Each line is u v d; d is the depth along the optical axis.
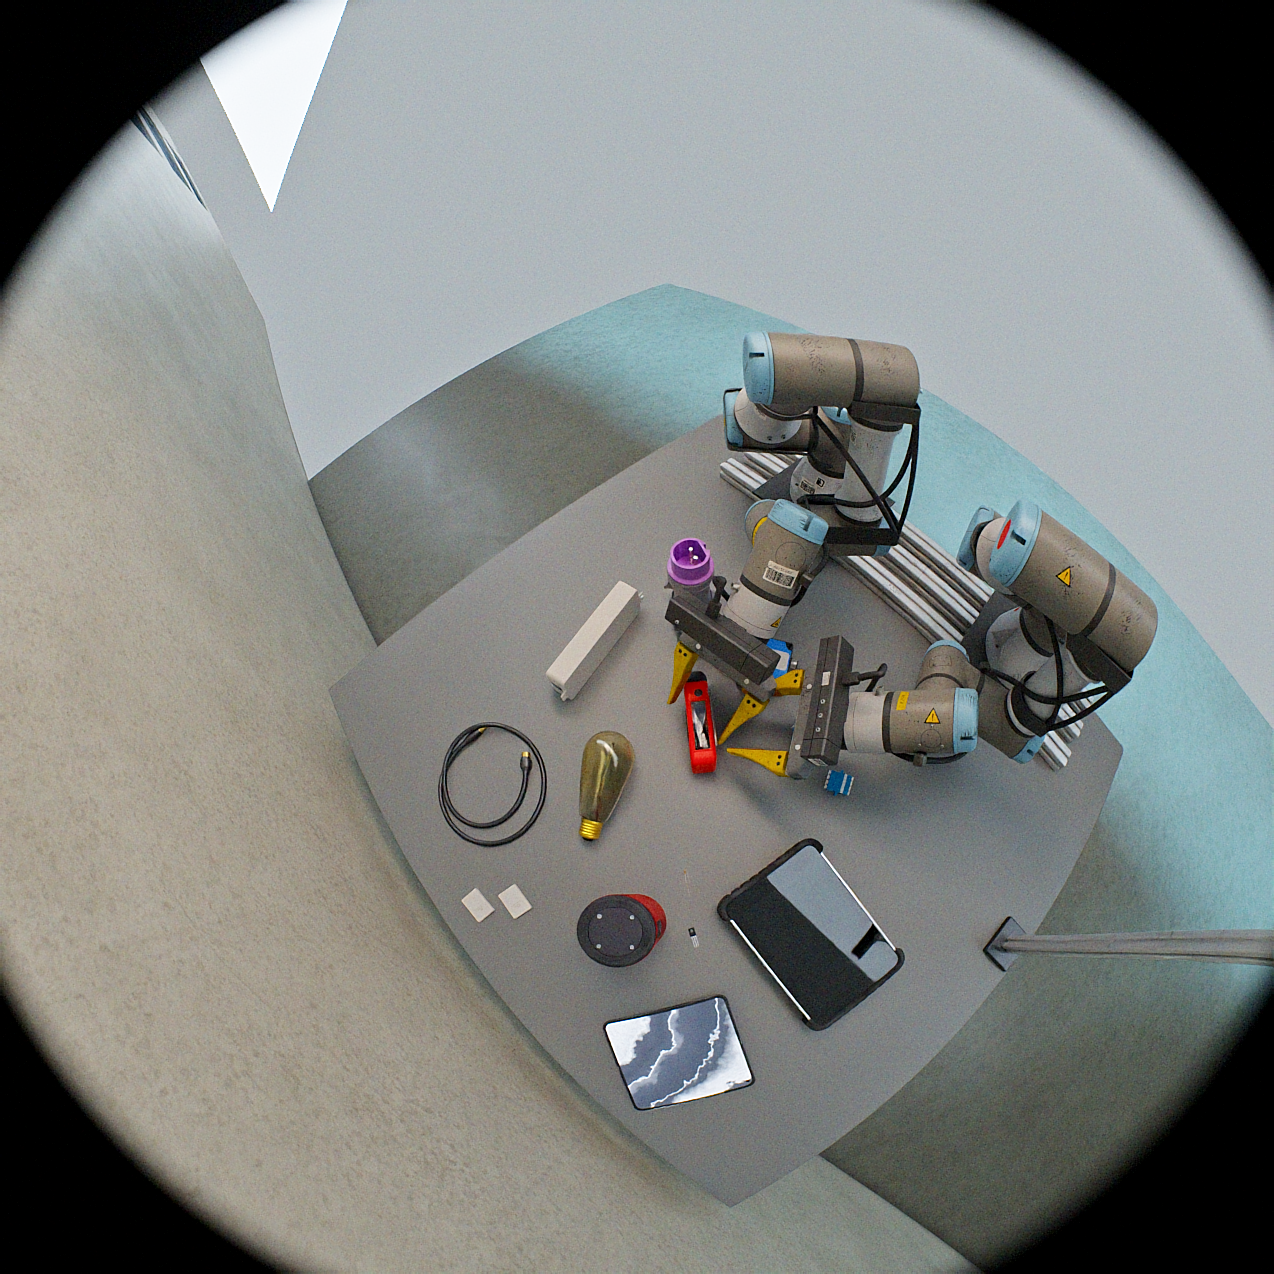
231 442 1.119
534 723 0.668
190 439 0.742
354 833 0.627
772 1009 0.448
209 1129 0.087
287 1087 0.163
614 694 0.676
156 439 0.543
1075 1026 0.703
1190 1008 0.524
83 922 0.110
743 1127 0.359
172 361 0.728
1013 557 0.286
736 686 0.661
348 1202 0.108
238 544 0.840
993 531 0.437
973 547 0.468
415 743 0.672
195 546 0.602
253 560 0.897
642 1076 0.414
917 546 0.710
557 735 0.656
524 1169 0.253
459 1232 0.135
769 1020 0.441
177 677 0.395
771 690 0.532
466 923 0.539
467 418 2.437
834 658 0.449
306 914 0.374
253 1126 0.112
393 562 1.965
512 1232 0.159
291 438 2.732
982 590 0.652
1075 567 0.254
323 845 0.517
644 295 3.061
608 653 0.707
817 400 0.401
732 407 0.605
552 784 0.624
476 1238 0.137
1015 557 0.285
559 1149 0.320
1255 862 0.655
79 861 0.132
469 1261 0.113
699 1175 0.321
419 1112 0.246
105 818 0.179
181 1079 0.098
